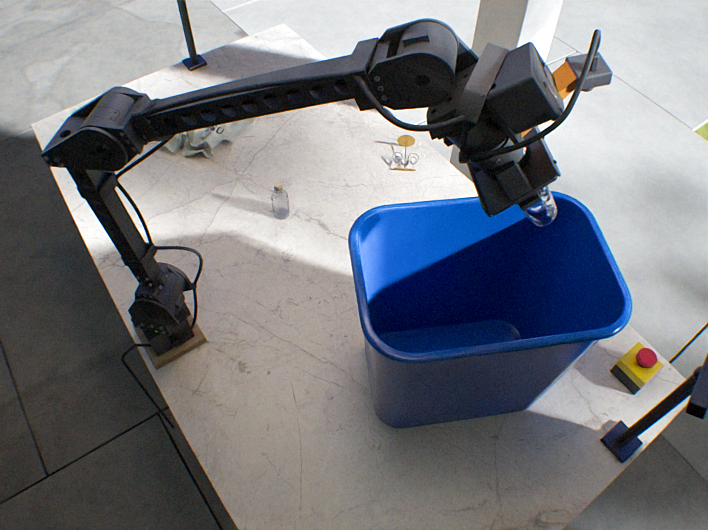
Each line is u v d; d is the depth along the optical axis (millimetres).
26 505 1536
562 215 878
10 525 1497
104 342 1881
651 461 1638
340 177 1388
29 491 1563
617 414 1019
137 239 858
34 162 2425
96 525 1515
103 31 3096
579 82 480
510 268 1001
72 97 2713
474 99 496
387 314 1068
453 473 957
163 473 1617
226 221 1300
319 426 1008
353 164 1416
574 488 937
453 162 1686
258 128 1498
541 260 969
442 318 1106
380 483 947
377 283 977
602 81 503
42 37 3083
